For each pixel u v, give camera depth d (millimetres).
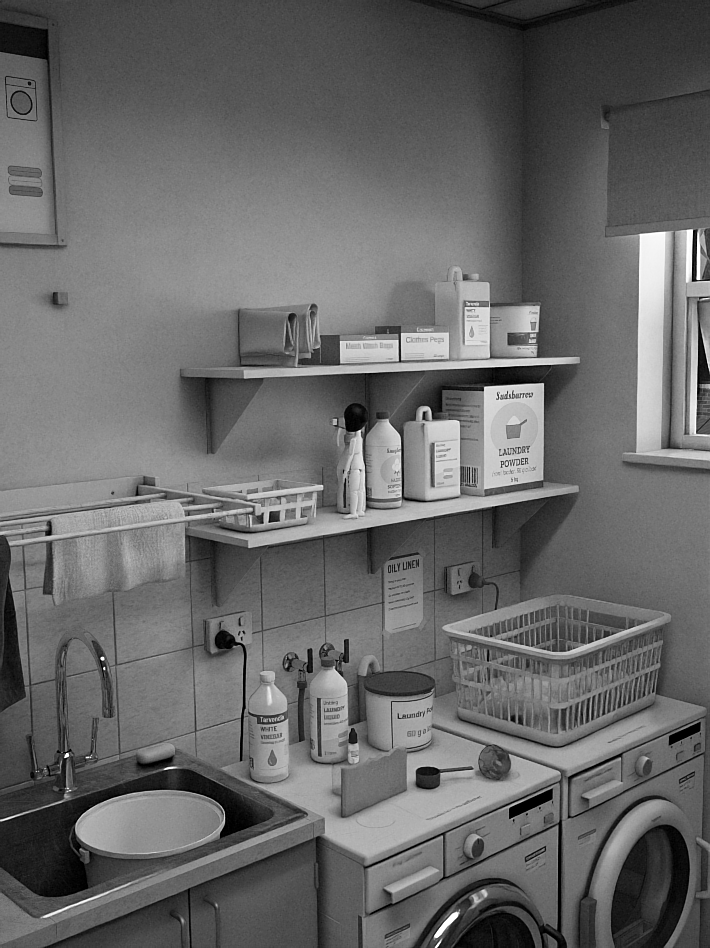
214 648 2600
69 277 2314
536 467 3096
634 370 3027
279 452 2724
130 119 2379
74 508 2216
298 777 2501
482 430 2940
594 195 3070
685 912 2859
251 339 2563
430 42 2955
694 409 3126
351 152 2802
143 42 2385
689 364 3100
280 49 2629
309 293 2747
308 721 2859
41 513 2299
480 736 2739
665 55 2872
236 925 2081
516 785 2439
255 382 2437
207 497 2247
